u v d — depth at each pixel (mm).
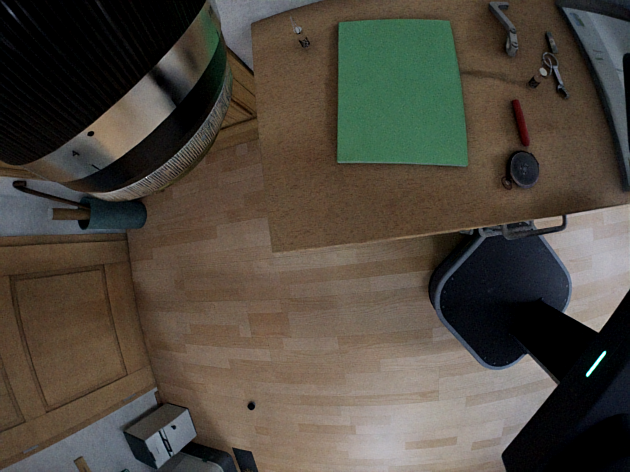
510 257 810
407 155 337
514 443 238
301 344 1288
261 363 1351
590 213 885
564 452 159
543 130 288
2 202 786
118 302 1448
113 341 1345
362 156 353
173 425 1320
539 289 775
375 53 342
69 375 990
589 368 195
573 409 180
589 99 256
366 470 1201
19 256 854
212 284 1419
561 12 250
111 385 1234
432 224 340
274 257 1316
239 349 1385
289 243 393
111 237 1485
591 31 229
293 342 1299
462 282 861
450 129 320
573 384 205
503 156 309
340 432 1241
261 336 1346
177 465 1258
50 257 1038
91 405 1053
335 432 1249
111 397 1203
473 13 304
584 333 476
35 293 917
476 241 849
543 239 771
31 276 915
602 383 162
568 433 165
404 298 1155
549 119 283
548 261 764
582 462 127
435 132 325
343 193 371
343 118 358
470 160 323
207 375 1456
